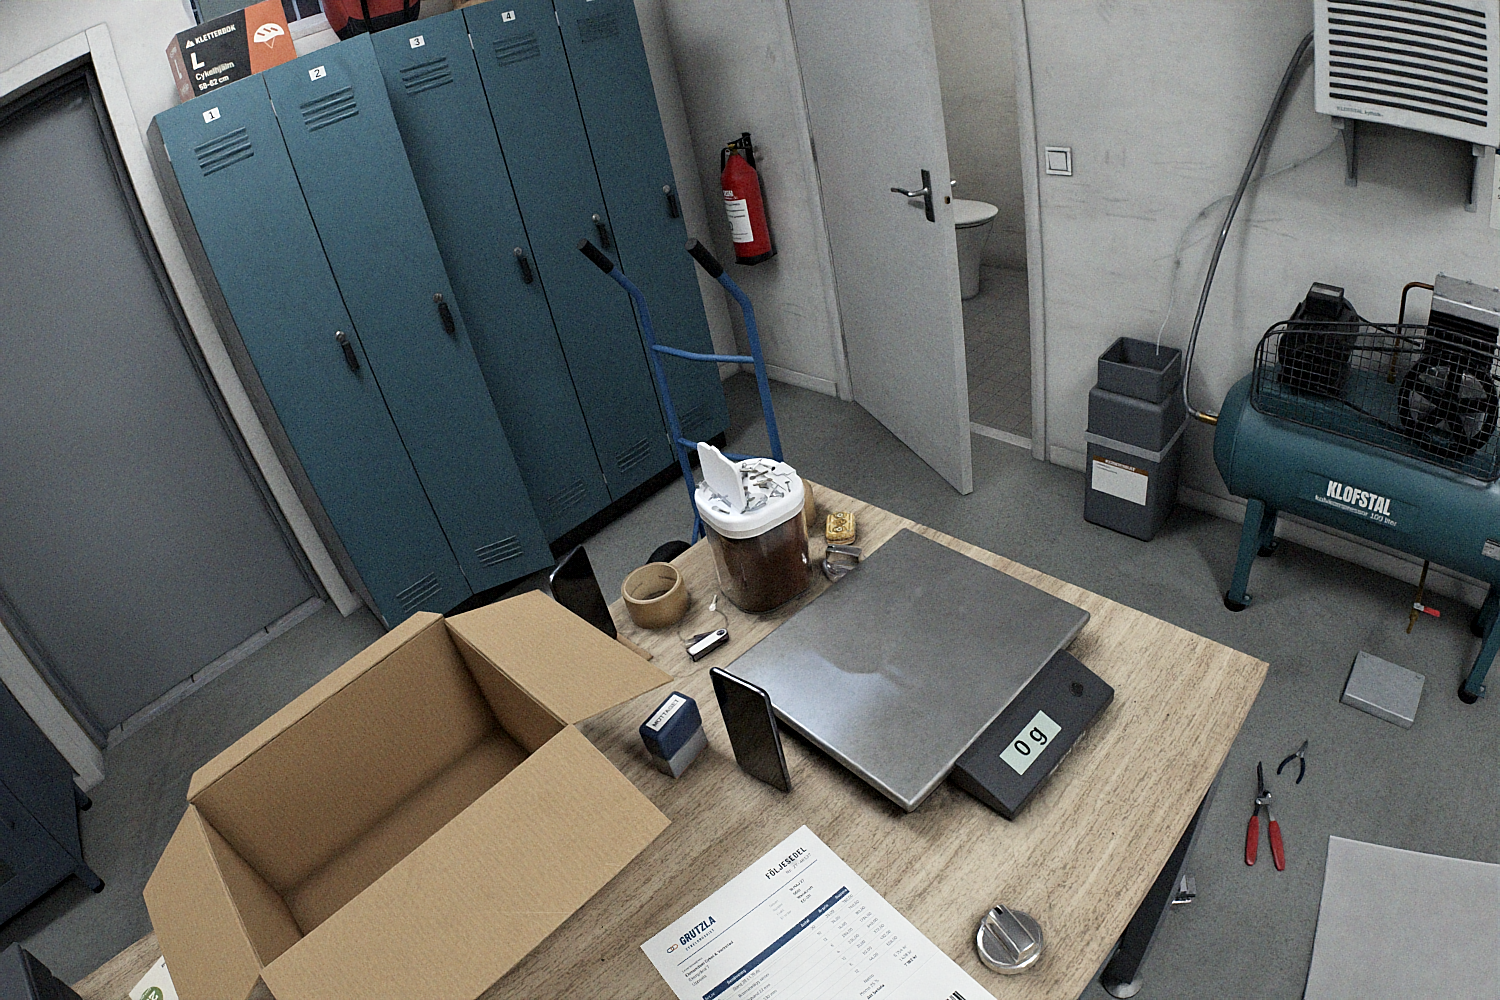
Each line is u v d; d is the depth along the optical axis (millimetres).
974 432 2991
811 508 1226
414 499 2358
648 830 655
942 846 747
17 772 1691
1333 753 1538
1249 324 1952
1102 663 890
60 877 1717
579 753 700
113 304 2163
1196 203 1902
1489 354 1177
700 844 807
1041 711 811
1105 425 2197
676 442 2214
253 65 1776
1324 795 1462
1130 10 1751
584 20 2256
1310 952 1193
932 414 2688
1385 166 1462
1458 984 968
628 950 716
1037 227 2306
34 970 593
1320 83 1264
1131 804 730
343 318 2054
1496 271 1343
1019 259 4223
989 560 1085
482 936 579
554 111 2295
